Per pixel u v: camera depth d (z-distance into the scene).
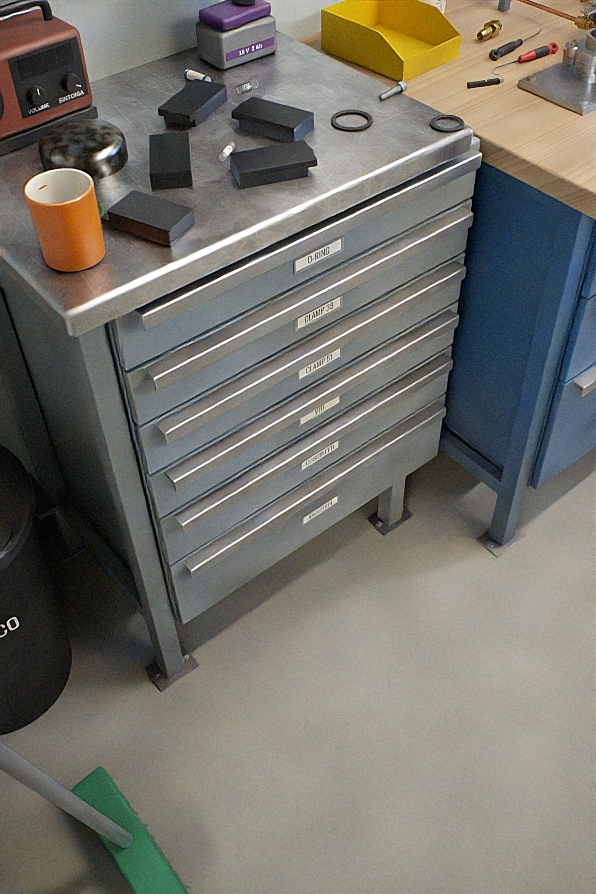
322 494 1.618
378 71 1.534
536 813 1.554
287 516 1.582
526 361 1.651
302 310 1.279
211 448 1.360
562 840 1.522
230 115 1.335
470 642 1.788
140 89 1.399
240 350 1.282
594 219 1.363
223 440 1.371
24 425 1.658
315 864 1.502
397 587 1.881
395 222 1.344
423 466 2.115
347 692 1.717
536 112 1.430
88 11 1.360
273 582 1.895
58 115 1.289
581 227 1.351
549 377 1.591
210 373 1.268
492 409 1.802
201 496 1.426
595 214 1.280
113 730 1.672
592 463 2.112
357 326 1.392
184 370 1.190
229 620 1.832
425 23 1.589
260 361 1.332
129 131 1.306
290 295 1.279
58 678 1.685
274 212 1.151
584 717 1.674
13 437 1.750
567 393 1.635
